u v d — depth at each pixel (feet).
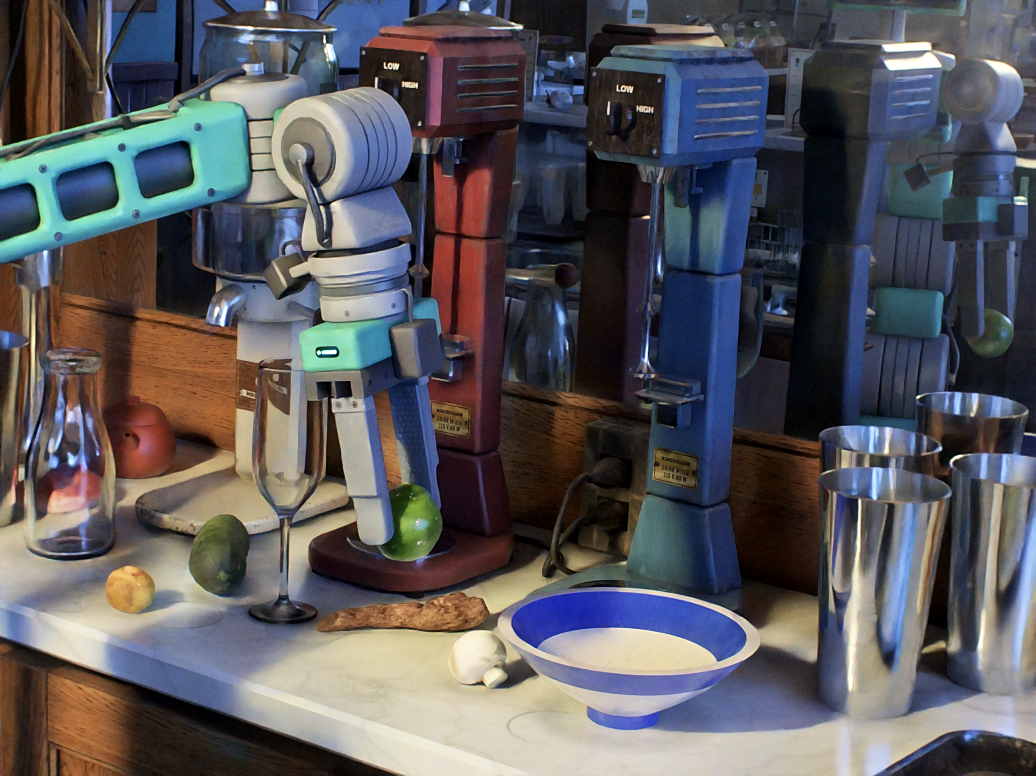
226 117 4.517
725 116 5.371
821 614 5.129
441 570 5.856
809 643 5.635
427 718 4.959
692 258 5.613
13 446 6.275
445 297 6.133
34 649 5.616
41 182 4.313
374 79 5.624
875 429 5.700
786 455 6.034
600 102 5.293
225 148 4.530
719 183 5.525
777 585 6.115
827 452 5.491
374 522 4.593
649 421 6.321
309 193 4.423
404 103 5.664
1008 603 5.234
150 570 5.980
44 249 4.359
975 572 5.250
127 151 4.405
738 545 6.168
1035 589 5.234
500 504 6.240
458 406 6.165
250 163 4.580
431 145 5.812
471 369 6.120
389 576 5.820
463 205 6.045
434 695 5.111
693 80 5.222
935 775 4.699
